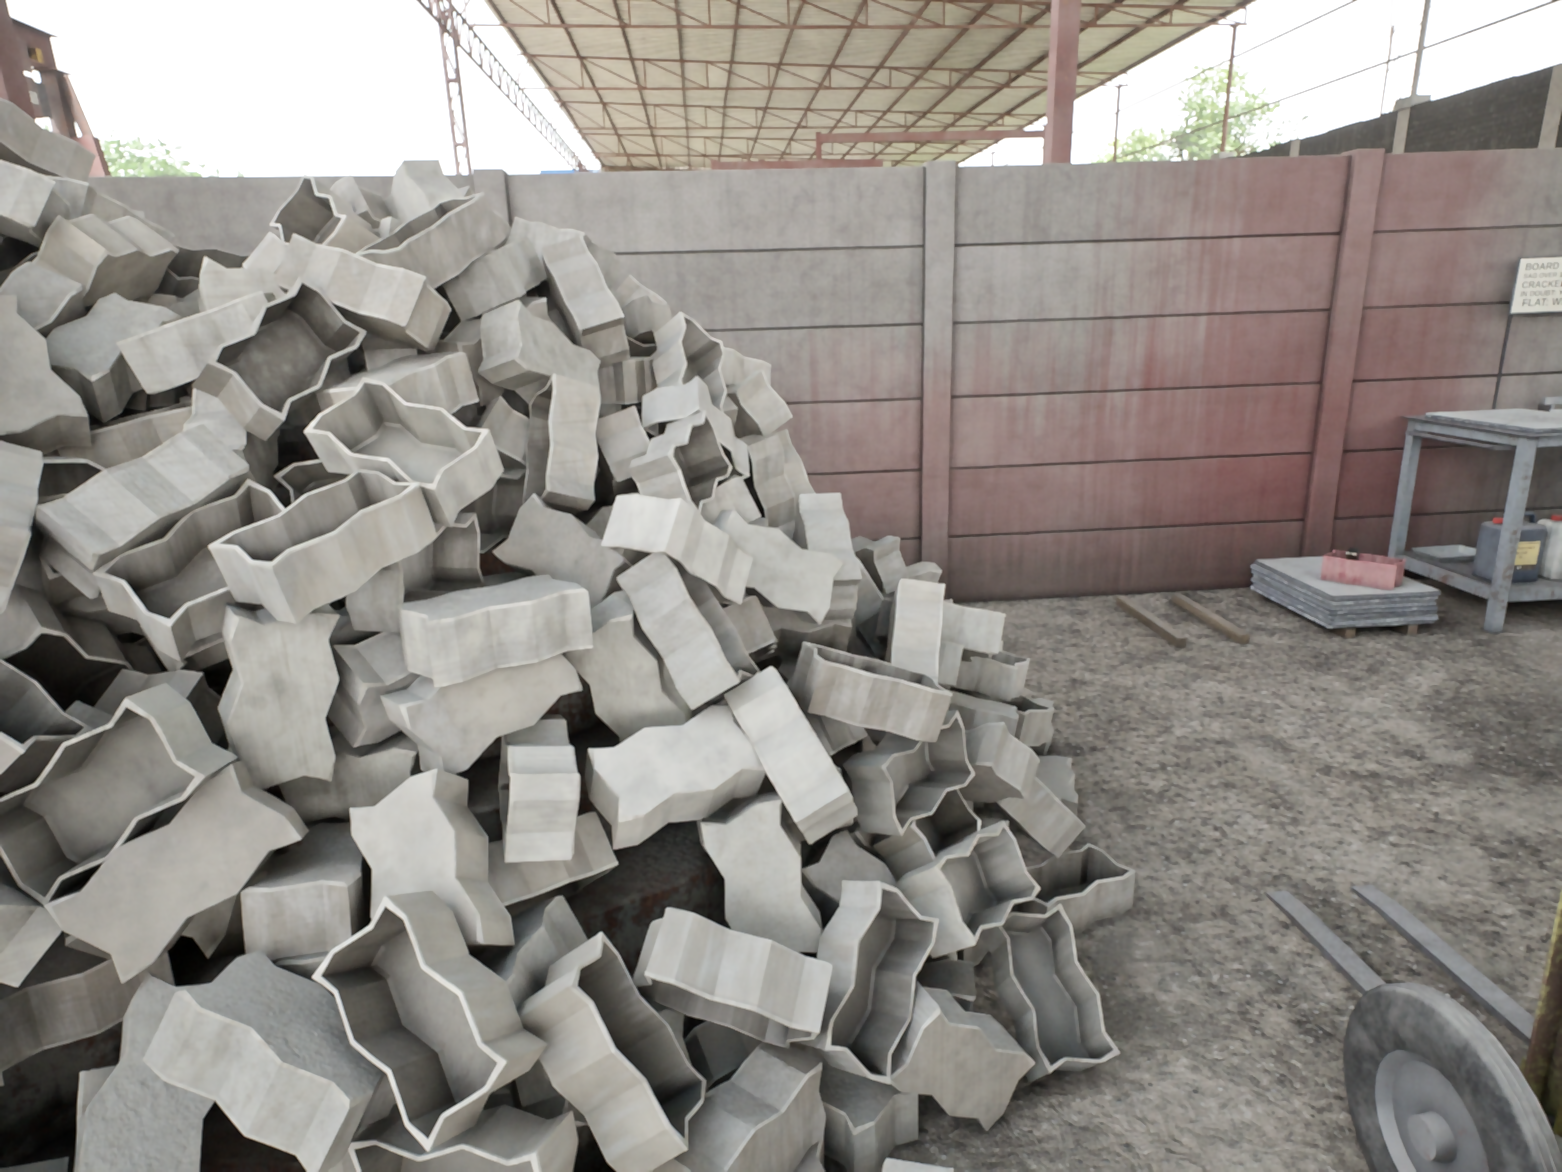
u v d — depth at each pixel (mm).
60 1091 1520
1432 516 4750
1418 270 4423
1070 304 4330
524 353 2043
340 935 1411
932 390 4346
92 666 1719
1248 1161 1643
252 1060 1229
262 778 1514
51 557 1533
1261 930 2224
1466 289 4465
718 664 1690
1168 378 4460
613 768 1626
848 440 4413
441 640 1502
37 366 1776
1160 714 3368
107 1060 1570
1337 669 3723
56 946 1522
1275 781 2891
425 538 1604
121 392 1981
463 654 1527
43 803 1422
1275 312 4429
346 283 1897
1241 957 2136
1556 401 4437
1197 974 2086
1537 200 4382
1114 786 2885
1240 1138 1686
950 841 2161
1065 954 1891
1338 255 4372
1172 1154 1658
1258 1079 1809
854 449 4427
